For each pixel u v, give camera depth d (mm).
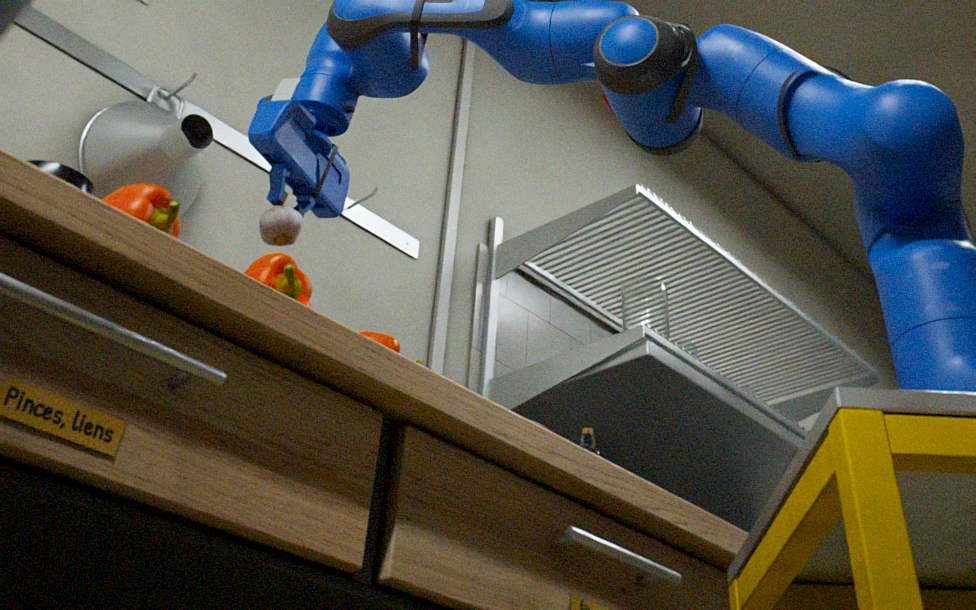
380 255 1993
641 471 2232
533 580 1059
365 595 915
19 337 759
